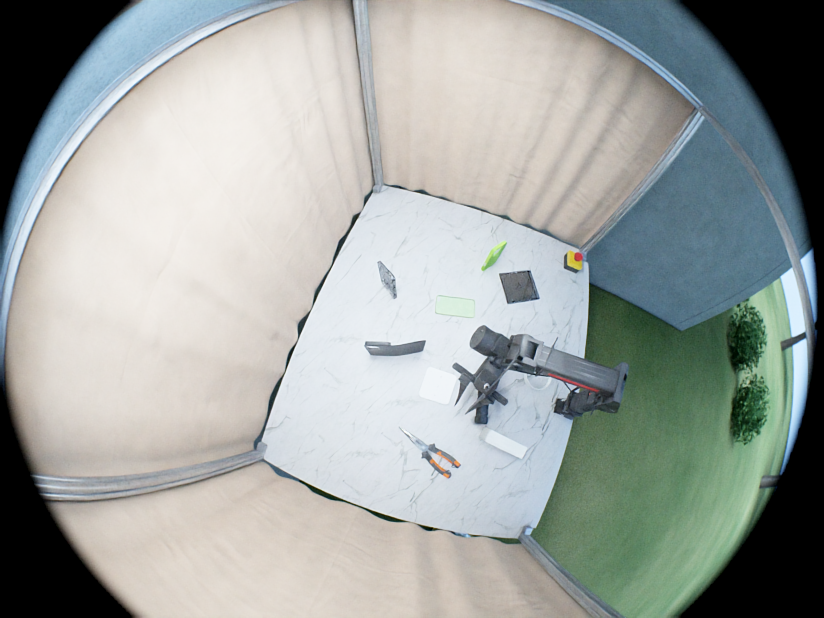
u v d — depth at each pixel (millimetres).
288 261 674
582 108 450
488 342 542
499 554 487
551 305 883
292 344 824
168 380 336
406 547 479
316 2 243
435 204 1039
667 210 908
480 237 982
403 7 339
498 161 777
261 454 674
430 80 572
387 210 1028
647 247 1245
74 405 105
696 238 878
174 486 304
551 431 727
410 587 306
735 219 503
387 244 969
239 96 277
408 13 356
